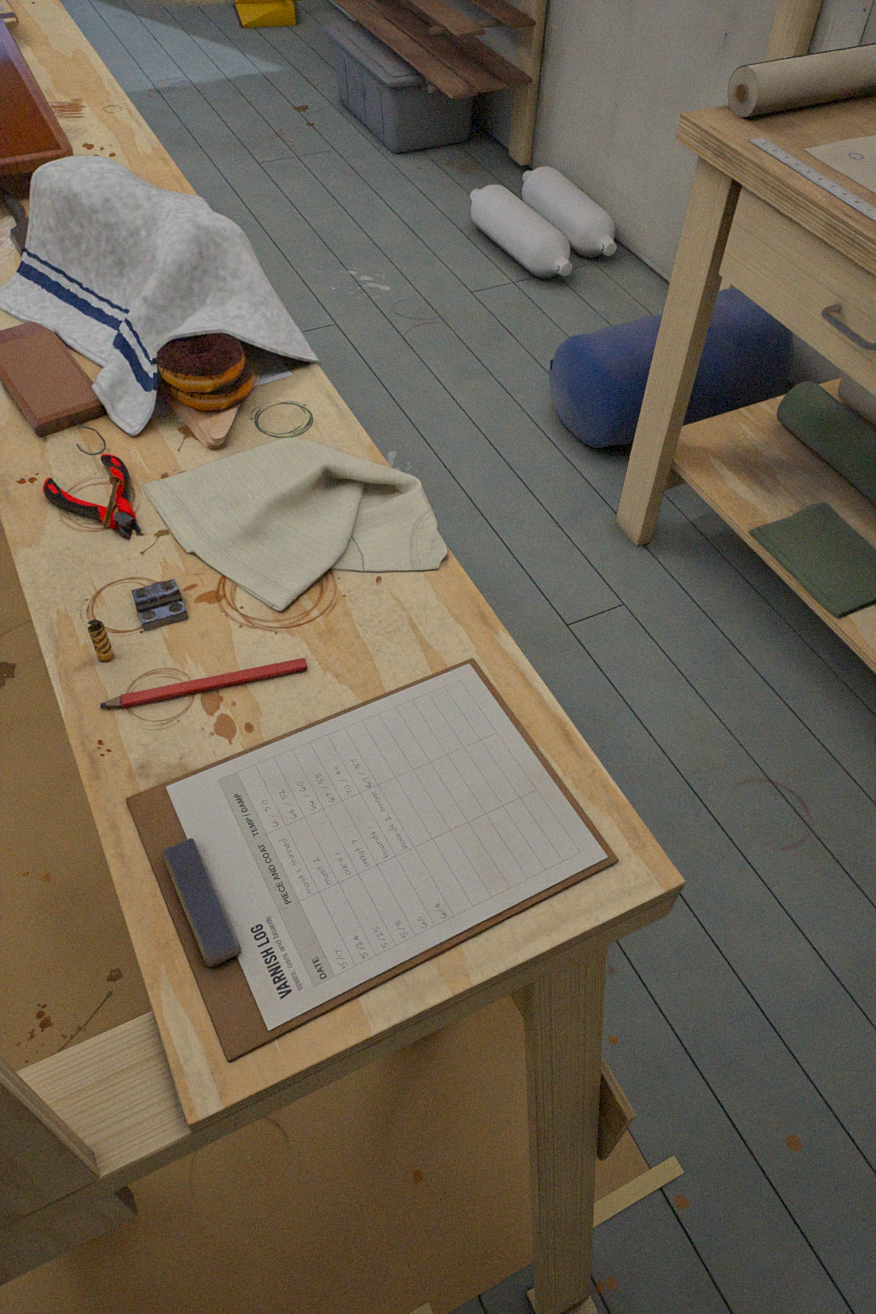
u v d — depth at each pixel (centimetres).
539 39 301.8
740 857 165.1
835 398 213.7
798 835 168.3
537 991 76.7
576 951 73.7
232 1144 133.5
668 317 177.7
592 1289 124.3
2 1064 47.6
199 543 94.9
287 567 93.6
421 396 246.6
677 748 179.2
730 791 173.6
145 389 110.3
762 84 148.3
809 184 138.8
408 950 69.3
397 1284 123.7
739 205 150.3
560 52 297.2
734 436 203.5
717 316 227.8
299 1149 133.4
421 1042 143.3
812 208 136.3
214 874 72.5
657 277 289.2
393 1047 69.7
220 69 380.3
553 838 75.5
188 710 82.6
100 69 172.0
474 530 215.2
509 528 216.0
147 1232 126.4
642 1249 127.3
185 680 84.7
